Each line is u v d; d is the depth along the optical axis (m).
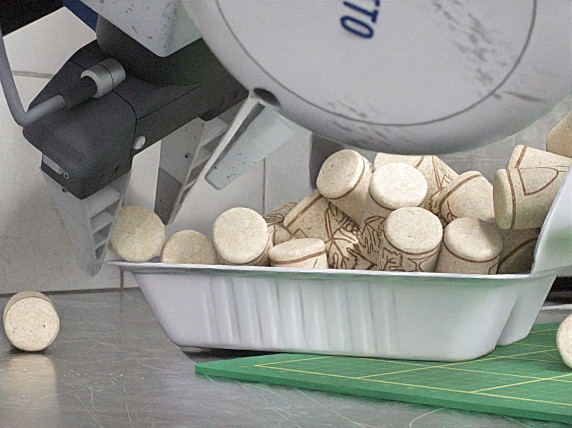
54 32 0.930
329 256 0.585
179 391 0.470
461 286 0.528
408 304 0.539
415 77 0.282
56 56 0.931
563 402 0.439
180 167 0.584
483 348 0.553
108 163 0.496
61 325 0.702
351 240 0.584
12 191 0.906
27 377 0.498
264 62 0.294
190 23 0.422
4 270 0.902
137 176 0.990
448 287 0.530
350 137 0.300
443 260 0.537
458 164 1.022
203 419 0.411
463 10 0.268
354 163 0.574
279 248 0.569
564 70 0.272
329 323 0.556
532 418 0.421
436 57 0.277
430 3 0.270
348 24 0.280
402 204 0.544
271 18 0.286
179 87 0.505
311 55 0.289
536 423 0.412
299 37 0.287
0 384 0.478
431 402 0.446
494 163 1.001
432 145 0.294
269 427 0.399
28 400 0.442
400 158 0.569
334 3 0.278
